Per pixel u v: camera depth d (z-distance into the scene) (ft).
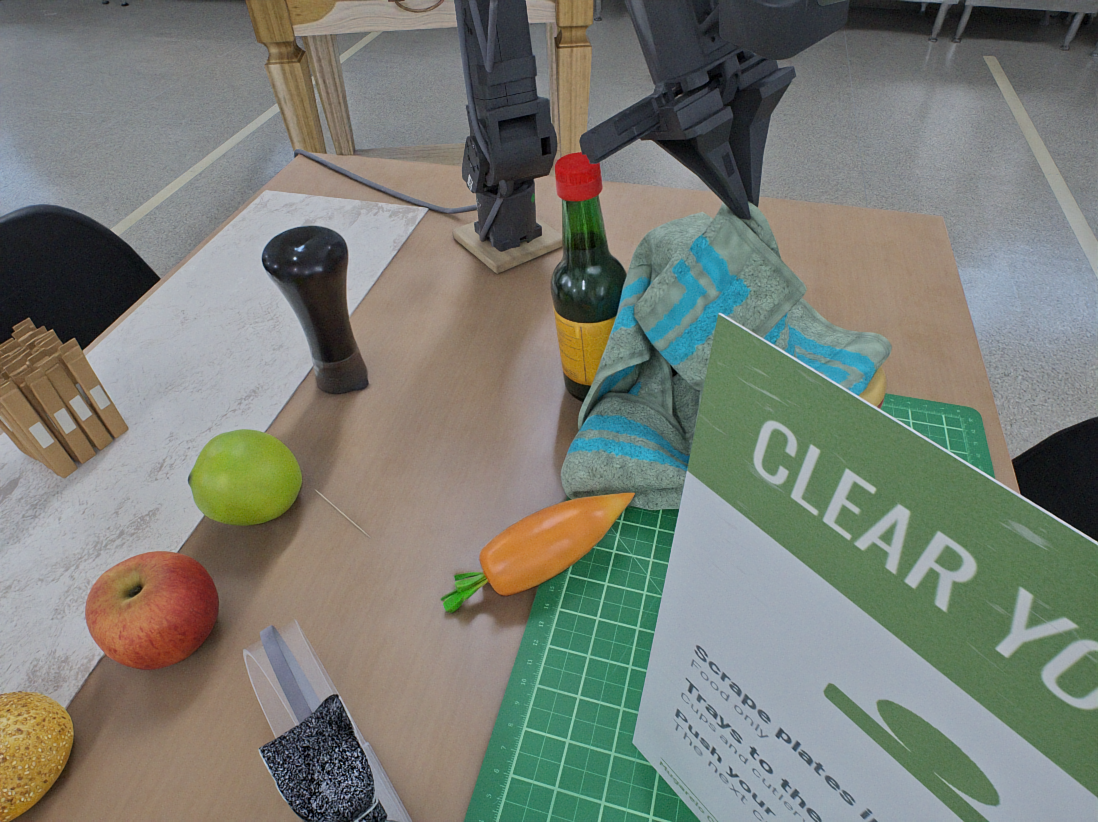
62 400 1.639
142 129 9.147
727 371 0.563
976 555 0.453
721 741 0.922
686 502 0.708
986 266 6.374
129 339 2.103
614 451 1.550
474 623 1.418
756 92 1.252
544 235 2.392
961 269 6.350
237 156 8.460
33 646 1.399
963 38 10.761
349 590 1.480
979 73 9.717
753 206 1.407
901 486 0.476
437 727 1.273
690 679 0.907
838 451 0.507
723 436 0.608
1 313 2.332
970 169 7.707
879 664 0.585
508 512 1.614
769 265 1.408
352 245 2.441
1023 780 0.513
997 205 7.142
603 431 1.586
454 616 1.431
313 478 1.703
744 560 0.674
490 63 1.865
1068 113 8.710
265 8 5.102
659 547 1.524
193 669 1.364
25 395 1.606
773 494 0.591
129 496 1.670
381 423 1.829
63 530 1.604
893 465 0.473
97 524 1.613
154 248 7.011
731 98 1.285
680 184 7.623
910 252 2.325
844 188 7.468
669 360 1.563
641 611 1.417
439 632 1.407
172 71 10.694
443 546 1.553
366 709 1.300
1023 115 8.677
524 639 1.381
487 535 1.570
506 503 1.632
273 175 8.067
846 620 0.592
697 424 0.630
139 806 1.190
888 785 0.658
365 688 1.329
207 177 8.089
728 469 0.625
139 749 1.258
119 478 1.711
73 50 11.625
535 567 1.386
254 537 1.584
